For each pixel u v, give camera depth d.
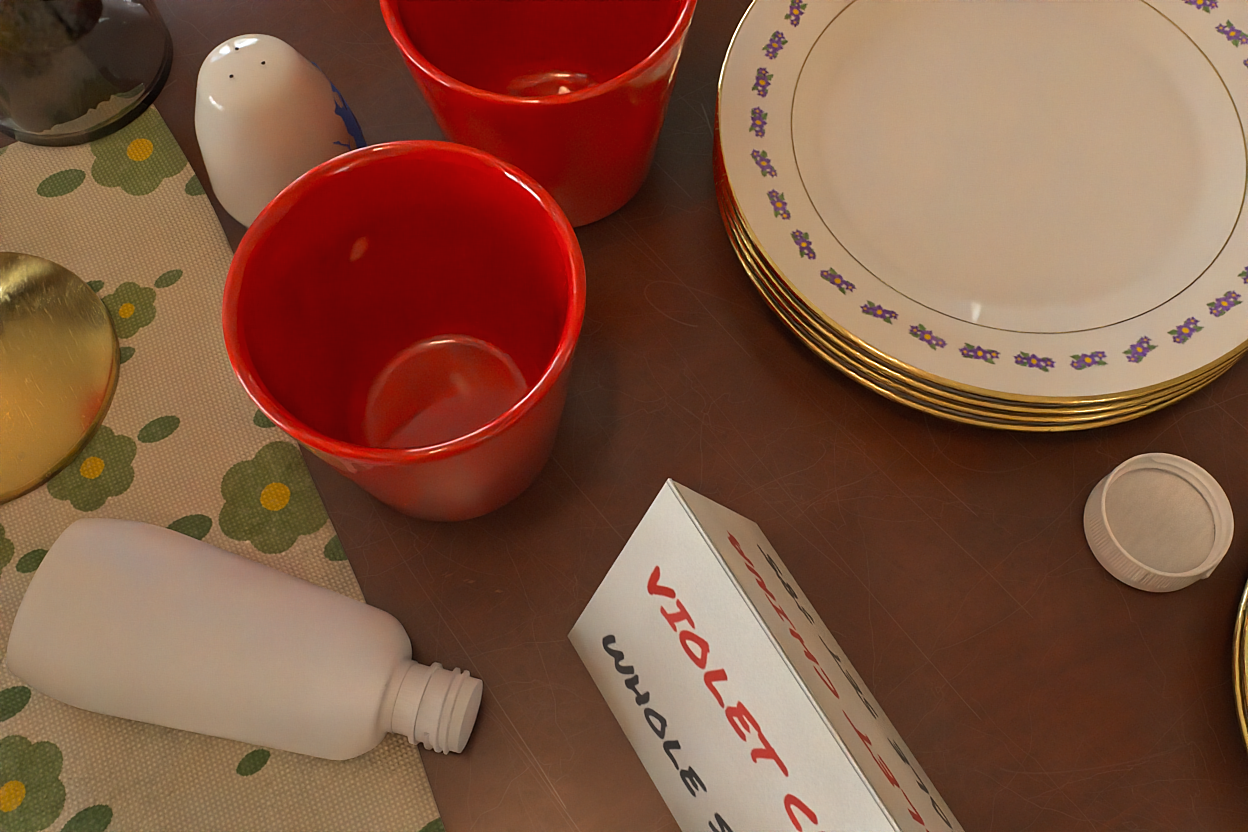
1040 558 0.388
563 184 0.400
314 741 0.347
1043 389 0.369
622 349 0.419
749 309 0.425
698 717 0.329
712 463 0.402
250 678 0.348
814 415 0.409
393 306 0.398
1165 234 0.403
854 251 0.396
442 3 0.407
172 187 0.446
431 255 0.383
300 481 0.400
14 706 0.372
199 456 0.404
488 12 0.427
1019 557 0.389
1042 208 0.407
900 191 0.411
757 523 0.394
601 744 0.367
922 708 0.370
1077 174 0.412
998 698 0.371
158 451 0.405
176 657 0.351
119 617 0.355
